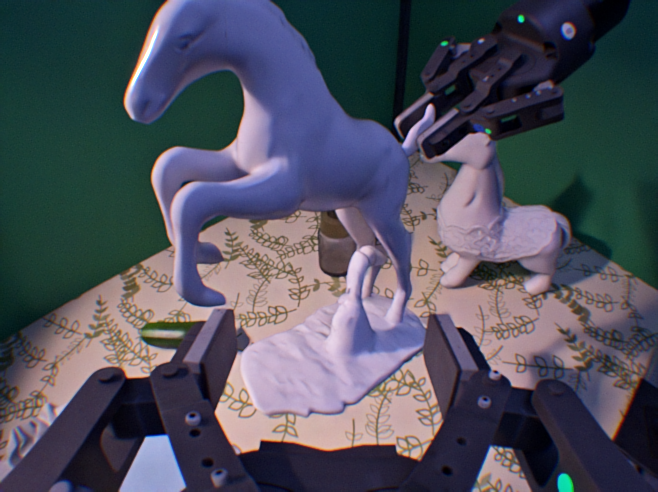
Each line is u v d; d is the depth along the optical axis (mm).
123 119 547
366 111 916
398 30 830
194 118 635
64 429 71
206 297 165
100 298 646
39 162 481
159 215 691
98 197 586
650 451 373
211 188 148
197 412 77
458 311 613
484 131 251
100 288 665
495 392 91
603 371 501
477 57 259
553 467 84
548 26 221
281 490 65
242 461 72
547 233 527
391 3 768
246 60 147
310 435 469
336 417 488
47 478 58
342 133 188
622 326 560
